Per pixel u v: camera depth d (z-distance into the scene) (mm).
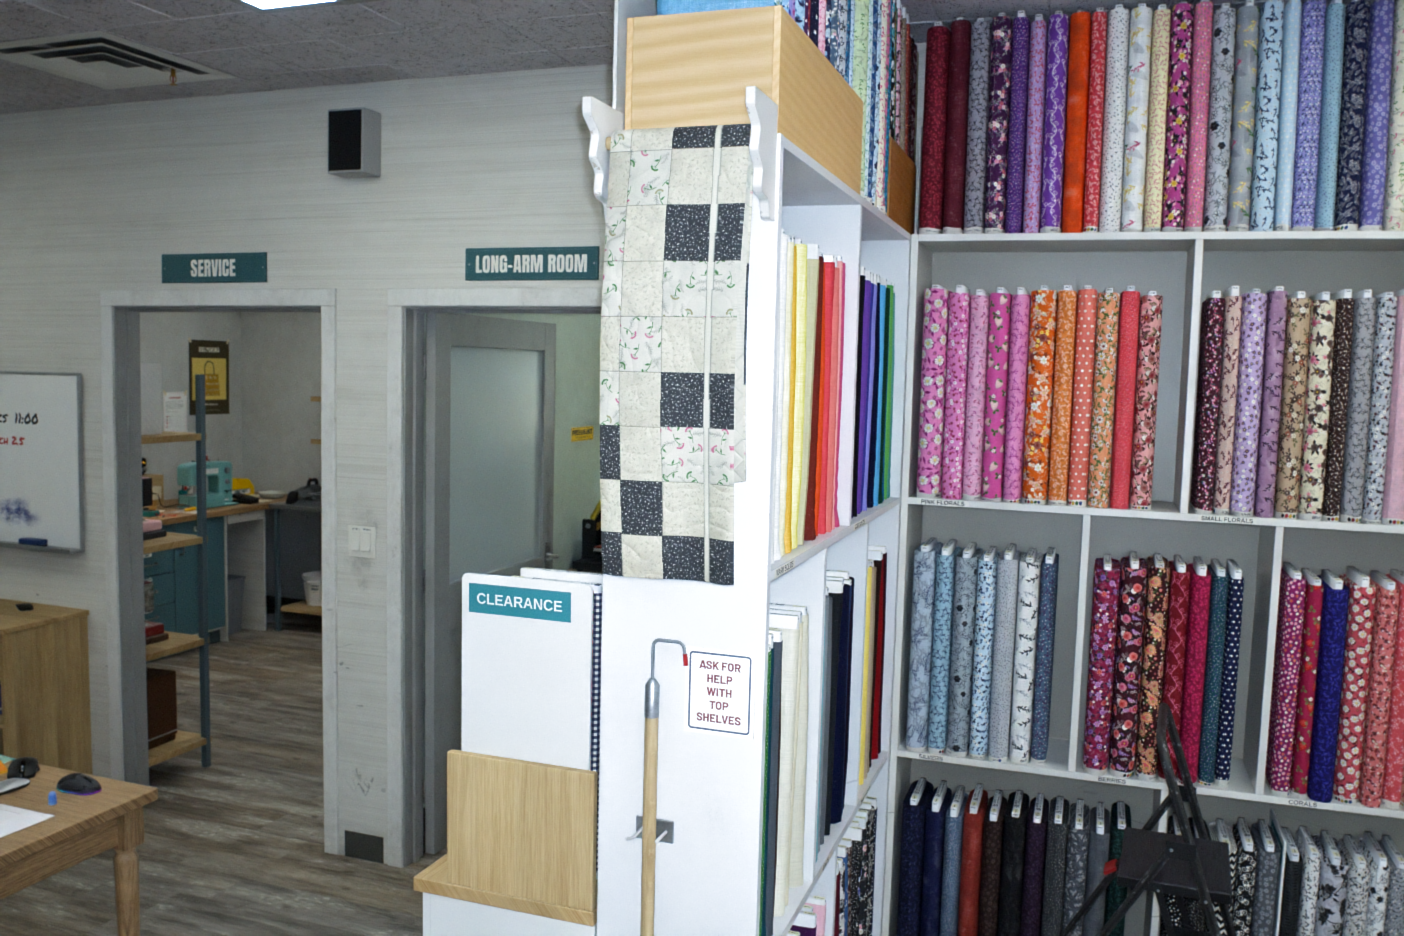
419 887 2198
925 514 3462
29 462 4660
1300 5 2776
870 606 2961
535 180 3824
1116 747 3050
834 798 2690
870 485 2894
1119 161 2946
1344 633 2844
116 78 3925
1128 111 2930
